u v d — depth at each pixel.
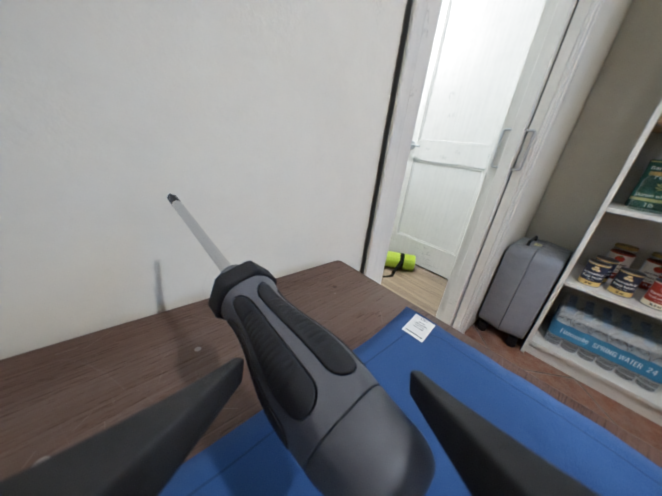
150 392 0.167
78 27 0.161
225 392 0.073
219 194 0.257
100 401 0.158
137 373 0.178
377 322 0.258
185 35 0.195
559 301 1.461
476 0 1.506
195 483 0.125
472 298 1.209
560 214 1.399
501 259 1.335
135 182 0.209
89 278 0.213
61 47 0.160
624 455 0.160
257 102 0.248
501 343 1.370
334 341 0.084
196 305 0.252
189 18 0.193
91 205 0.197
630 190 1.181
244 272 0.105
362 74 0.317
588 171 1.286
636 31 1.095
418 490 0.058
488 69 1.527
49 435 0.139
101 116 0.182
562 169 1.358
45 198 0.179
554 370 1.230
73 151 0.180
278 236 0.326
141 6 0.175
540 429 0.171
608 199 0.989
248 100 0.242
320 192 0.344
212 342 0.211
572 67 0.834
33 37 0.152
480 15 1.506
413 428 0.070
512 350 1.328
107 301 0.228
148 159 0.209
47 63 0.158
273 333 0.085
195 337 0.214
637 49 1.102
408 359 0.216
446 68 1.702
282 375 0.074
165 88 0.199
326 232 0.382
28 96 0.158
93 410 0.153
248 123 0.250
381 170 0.397
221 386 0.070
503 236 1.098
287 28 0.241
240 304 0.097
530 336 1.282
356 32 0.290
